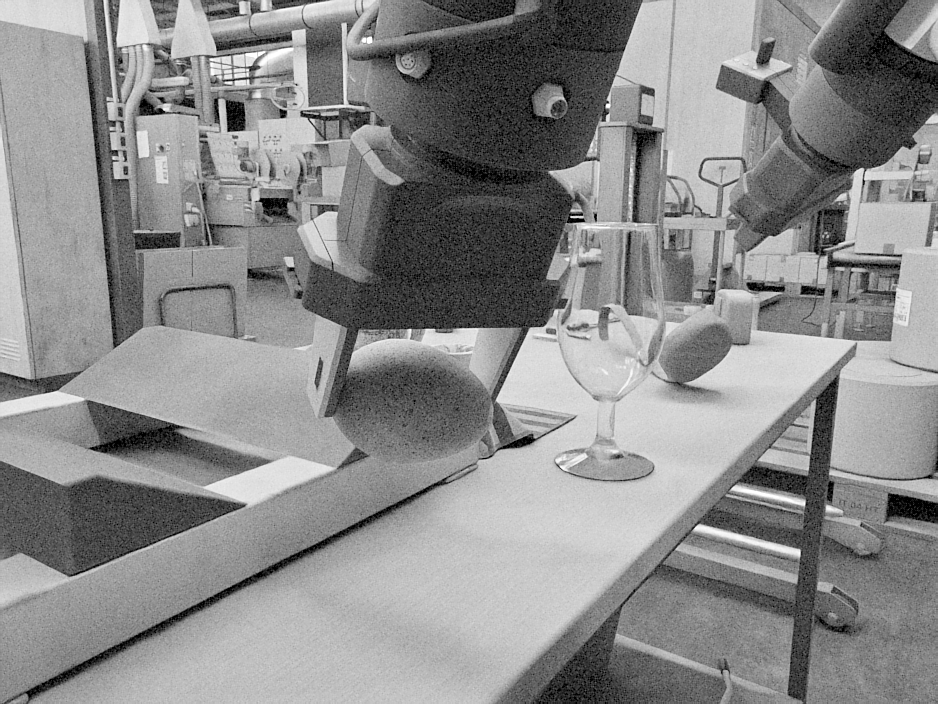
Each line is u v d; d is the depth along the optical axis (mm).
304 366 533
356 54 264
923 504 2509
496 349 362
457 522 471
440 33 232
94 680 318
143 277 4102
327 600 380
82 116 3735
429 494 514
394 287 290
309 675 321
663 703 1168
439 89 246
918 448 2293
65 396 583
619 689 1198
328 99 11367
